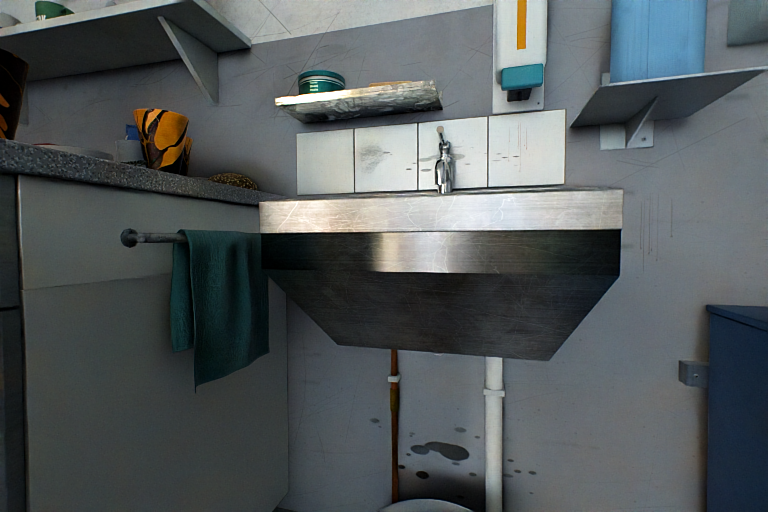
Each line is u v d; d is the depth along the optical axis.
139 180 0.541
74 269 0.472
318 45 0.917
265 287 0.738
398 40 0.864
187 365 0.648
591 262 0.433
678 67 0.573
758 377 0.570
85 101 1.118
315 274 0.534
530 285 0.467
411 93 0.743
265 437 0.878
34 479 0.434
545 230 0.443
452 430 0.864
